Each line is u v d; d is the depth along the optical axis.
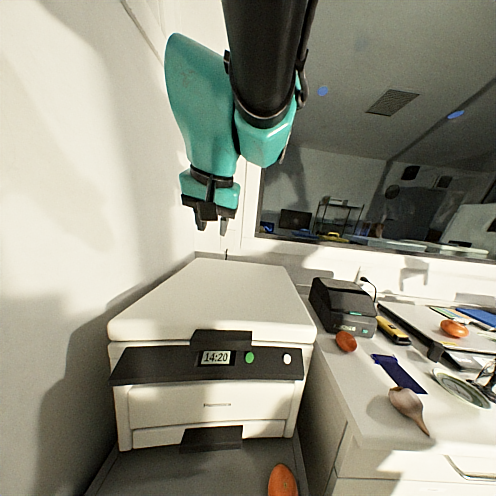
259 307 0.370
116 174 0.325
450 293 0.943
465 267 0.880
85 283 0.291
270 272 0.605
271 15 0.090
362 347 0.555
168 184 0.492
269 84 0.123
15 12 0.202
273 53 0.105
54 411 0.284
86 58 0.273
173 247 0.551
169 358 0.300
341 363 0.479
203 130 0.189
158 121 0.436
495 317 0.876
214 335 0.295
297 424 0.668
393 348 0.581
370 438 0.339
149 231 0.426
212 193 0.215
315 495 0.506
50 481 0.300
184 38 0.164
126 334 0.293
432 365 0.544
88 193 0.280
